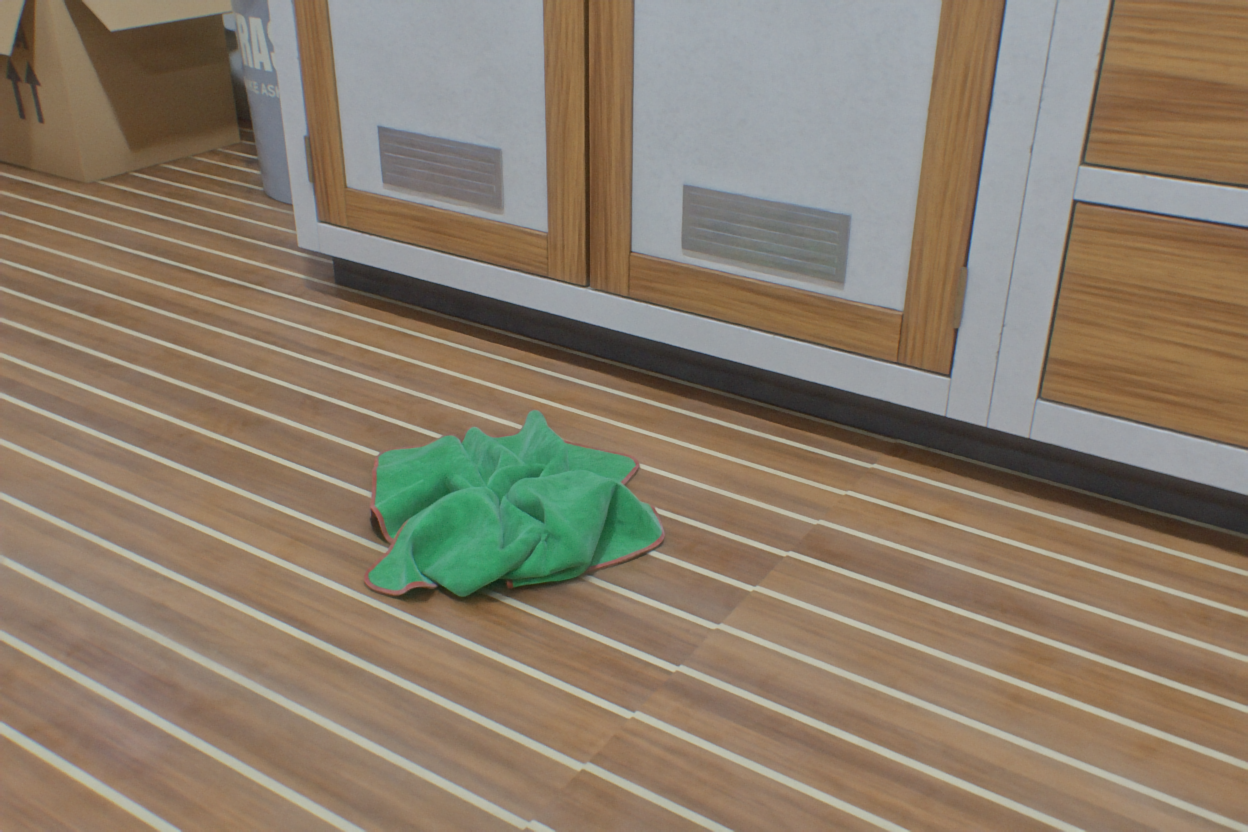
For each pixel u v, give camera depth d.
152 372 1.248
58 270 1.503
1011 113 0.916
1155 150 0.873
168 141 1.924
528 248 1.222
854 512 1.017
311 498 1.031
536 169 1.184
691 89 1.059
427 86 1.219
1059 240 0.933
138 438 1.123
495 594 0.910
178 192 1.792
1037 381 0.984
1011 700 0.810
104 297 1.427
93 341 1.316
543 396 1.206
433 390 1.216
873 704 0.805
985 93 0.921
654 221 1.132
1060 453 1.051
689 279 1.130
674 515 1.011
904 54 0.947
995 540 0.981
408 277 1.402
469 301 1.364
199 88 1.947
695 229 1.106
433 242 1.290
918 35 0.936
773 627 0.877
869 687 0.820
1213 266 0.881
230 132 2.018
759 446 1.118
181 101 1.925
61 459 1.088
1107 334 0.940
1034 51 0.891
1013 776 0.748
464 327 1.358
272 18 1.294
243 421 1.154
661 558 0.954
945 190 0.966
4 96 1.852
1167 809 0.727
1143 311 0.919
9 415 1.162
